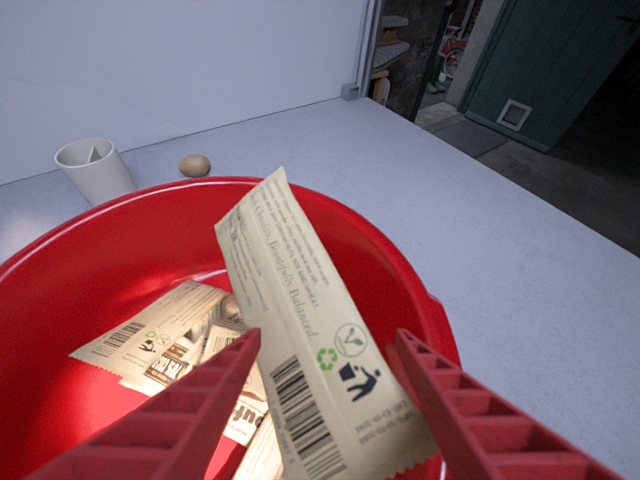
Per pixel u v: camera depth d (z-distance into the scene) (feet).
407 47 4.325
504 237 1.579
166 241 1.081
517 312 1.264
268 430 0.821
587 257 1.525
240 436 0.821
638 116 11.097
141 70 1.611
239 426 0.832
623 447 0.937
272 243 0.452
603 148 8.892
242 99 2.105
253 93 2.126
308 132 2.182
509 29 7.511
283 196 0.496
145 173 1.710
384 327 0.917
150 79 1.668
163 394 0.238
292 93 2.333
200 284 1.144
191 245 1.154
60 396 0.839
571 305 1.310
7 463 0.645
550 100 7.593
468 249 1.497
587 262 1.501
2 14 1.169
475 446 0.180
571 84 7.105
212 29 1.691
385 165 1.961
